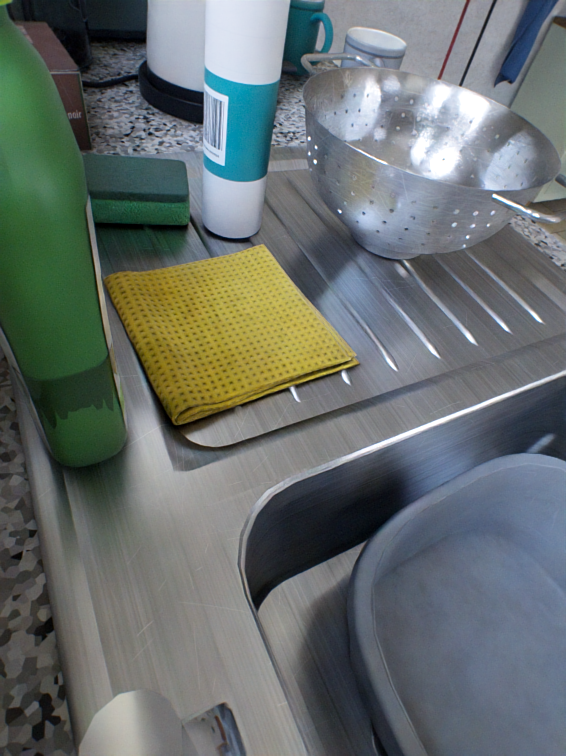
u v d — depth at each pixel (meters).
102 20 0.652
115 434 0.247
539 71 2.219
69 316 0.174
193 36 0.504
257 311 0.362
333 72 0.427
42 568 0.226
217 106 0.343
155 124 0.541
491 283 0.457
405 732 0.262
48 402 0.205
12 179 0.130
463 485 0.373
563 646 0.419
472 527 0.471
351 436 0.303
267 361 0.328
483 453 0.445
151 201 0.402
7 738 0.185
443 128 0.479
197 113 0.550
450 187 0.321
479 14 1.941
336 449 0.295
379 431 0.310
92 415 0.223
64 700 0.195
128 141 0.505
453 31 1.946
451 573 0.445
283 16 0.308
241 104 0.337
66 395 0.204
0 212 0.133
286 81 0.703
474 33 1.998
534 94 2.268
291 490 0.285
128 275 0.355
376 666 0.280
